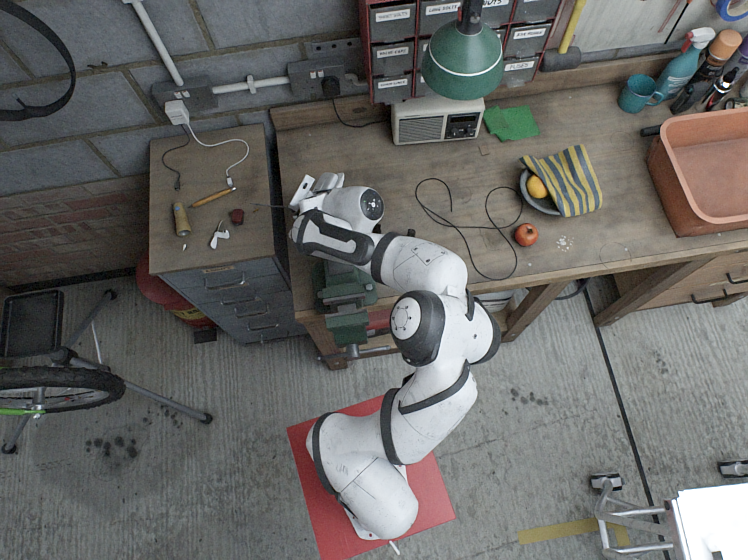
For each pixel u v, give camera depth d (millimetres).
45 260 2084
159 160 1463
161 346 2223
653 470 1983
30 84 1232
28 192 1637
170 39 1180
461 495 1974
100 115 1371
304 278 1351
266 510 1975
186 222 1353
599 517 1672
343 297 1186
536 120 1509
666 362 2132
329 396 2126
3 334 1504
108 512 1987
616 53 1459
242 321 1867
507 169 1451
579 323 2204
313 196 1194
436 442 829
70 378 1113
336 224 1096
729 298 2099
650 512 1685
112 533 1959
